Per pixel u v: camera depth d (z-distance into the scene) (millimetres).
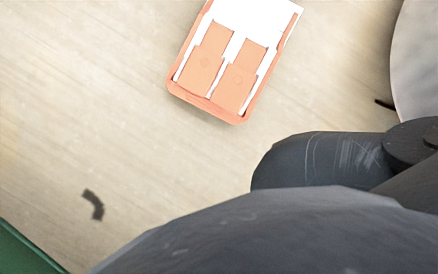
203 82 180
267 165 94
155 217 219
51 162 217
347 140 92
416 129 92
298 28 204
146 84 210
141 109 212
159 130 213
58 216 220
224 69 183
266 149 212
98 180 217
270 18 190
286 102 209
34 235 222
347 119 209
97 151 215
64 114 213
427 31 169
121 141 214
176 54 207
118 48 208
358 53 205
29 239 222
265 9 189
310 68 206
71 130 214
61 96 212
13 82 212
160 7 205
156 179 216
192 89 181
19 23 208
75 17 207
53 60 210
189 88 181
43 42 209
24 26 208
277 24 190
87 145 215
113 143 214
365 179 87
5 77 212
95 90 211
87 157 216
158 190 217
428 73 160
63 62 210
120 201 218
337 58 205
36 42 209
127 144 214
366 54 205
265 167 94
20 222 221
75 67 210
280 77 207
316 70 206
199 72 180
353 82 207
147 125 213
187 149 214
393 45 174
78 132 214
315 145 92
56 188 218
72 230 221
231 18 187
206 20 176
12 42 209
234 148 213
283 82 208
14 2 207
